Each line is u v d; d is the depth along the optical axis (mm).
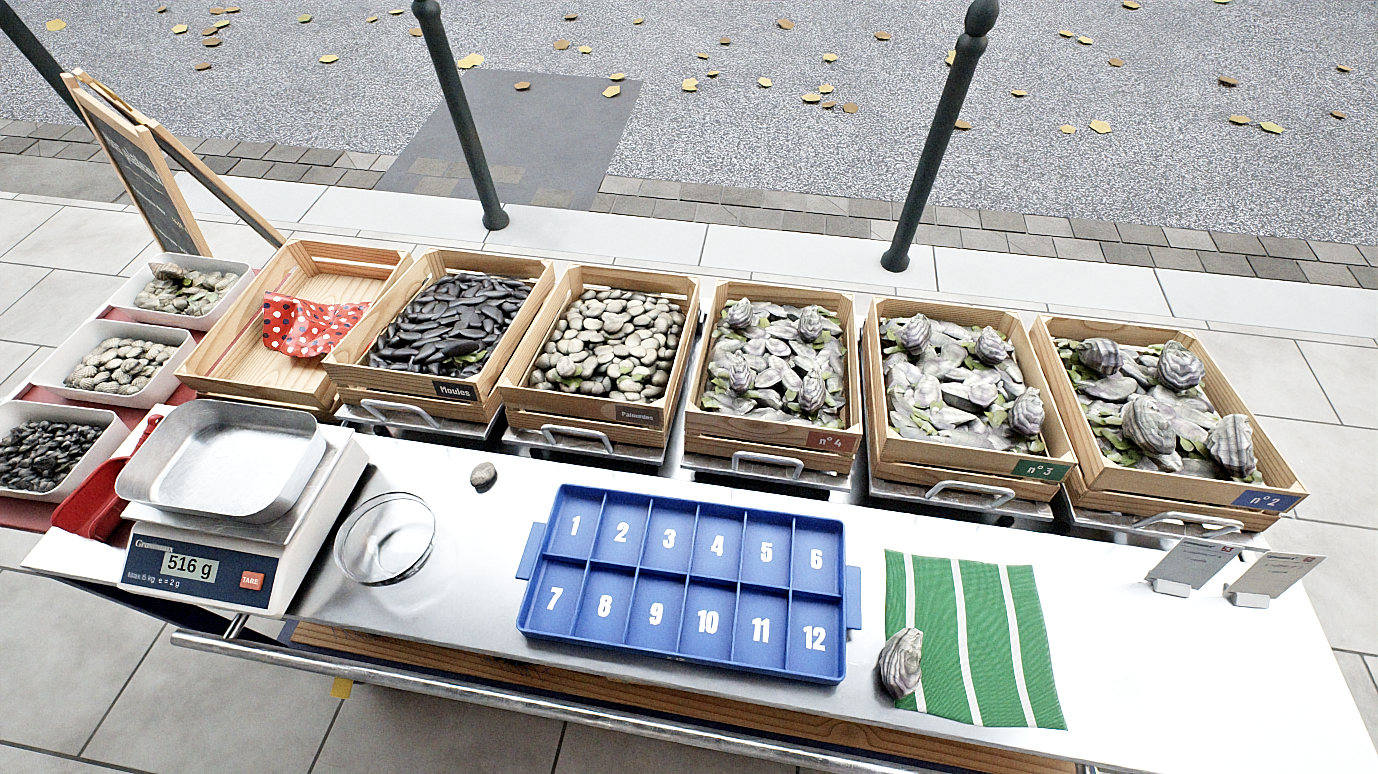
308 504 851
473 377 975
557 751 1499
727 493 960
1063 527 997
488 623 844
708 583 870
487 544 913
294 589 851
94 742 1520
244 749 1508
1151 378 1045
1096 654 812
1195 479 851
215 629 1219
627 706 1347
